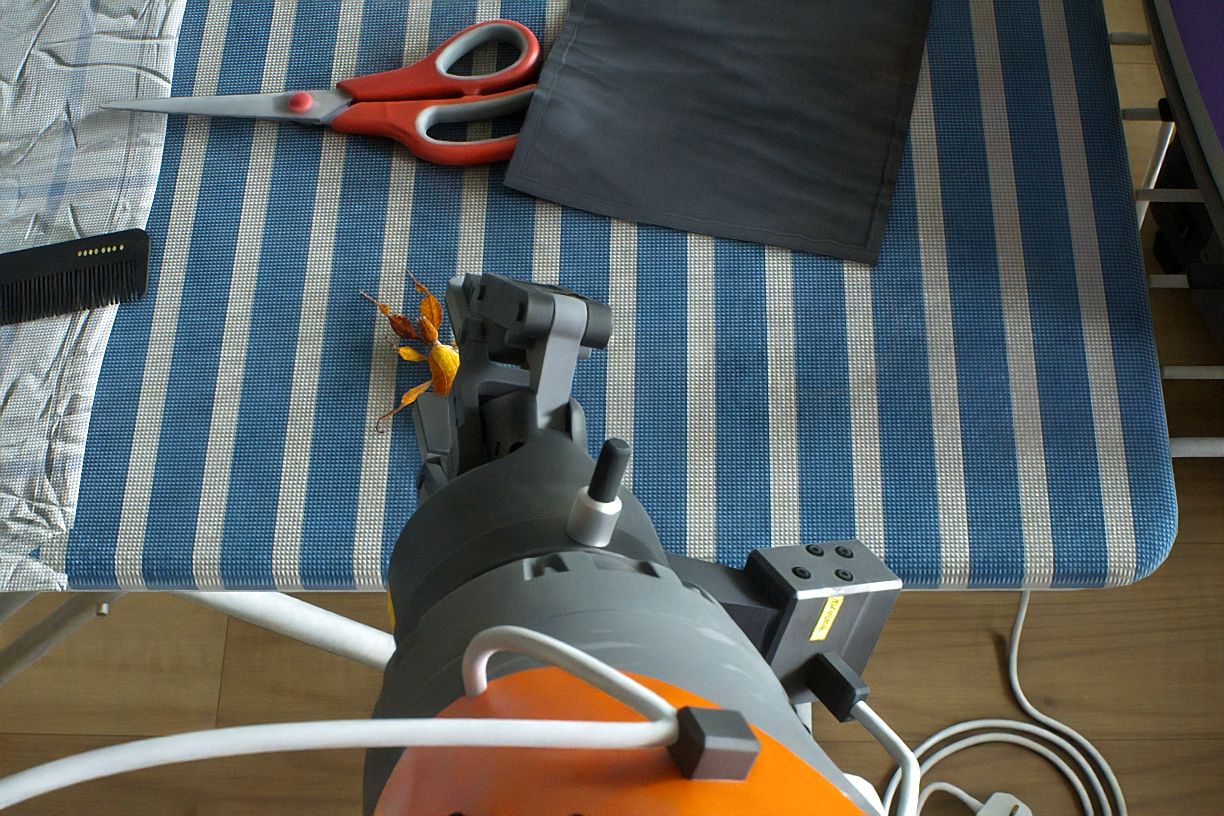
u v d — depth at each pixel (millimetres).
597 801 325
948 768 1568
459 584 438
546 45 799
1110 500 681
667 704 333
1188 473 1672
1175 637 1602
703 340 725
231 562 700
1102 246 731
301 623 1208
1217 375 721
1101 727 1572
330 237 762
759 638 492
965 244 736
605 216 756
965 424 700
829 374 714
